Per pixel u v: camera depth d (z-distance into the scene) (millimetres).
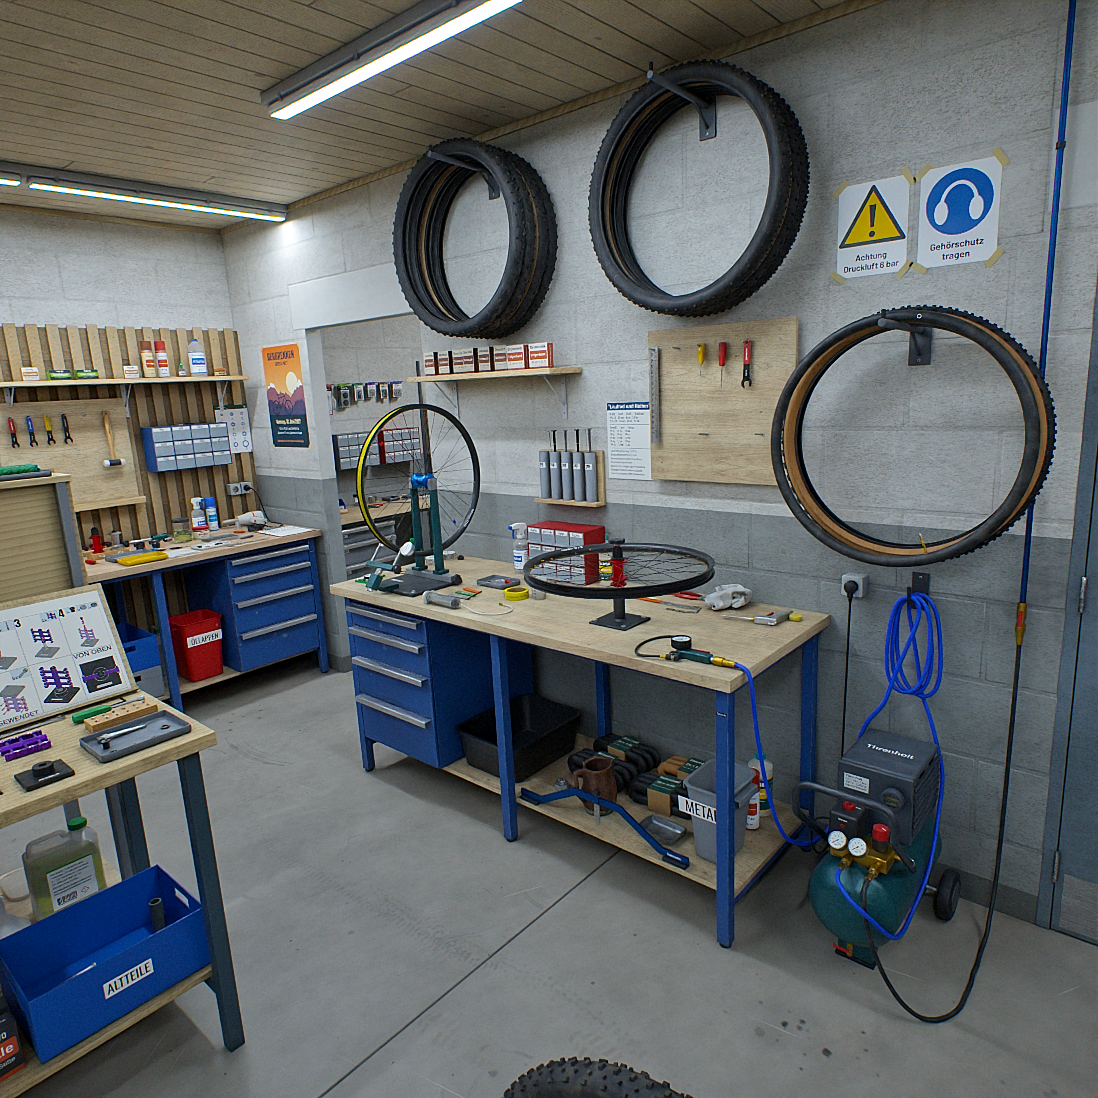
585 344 2987
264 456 4793
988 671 2247
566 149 2872
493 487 3481
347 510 5079
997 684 2239
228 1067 1948
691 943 2293
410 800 3173
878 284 2244
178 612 4604
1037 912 2285
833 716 2597
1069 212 1918
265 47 2250
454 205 3306
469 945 2331
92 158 3176
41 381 3782
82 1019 1777
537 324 3127
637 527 2989
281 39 2204
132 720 1864
